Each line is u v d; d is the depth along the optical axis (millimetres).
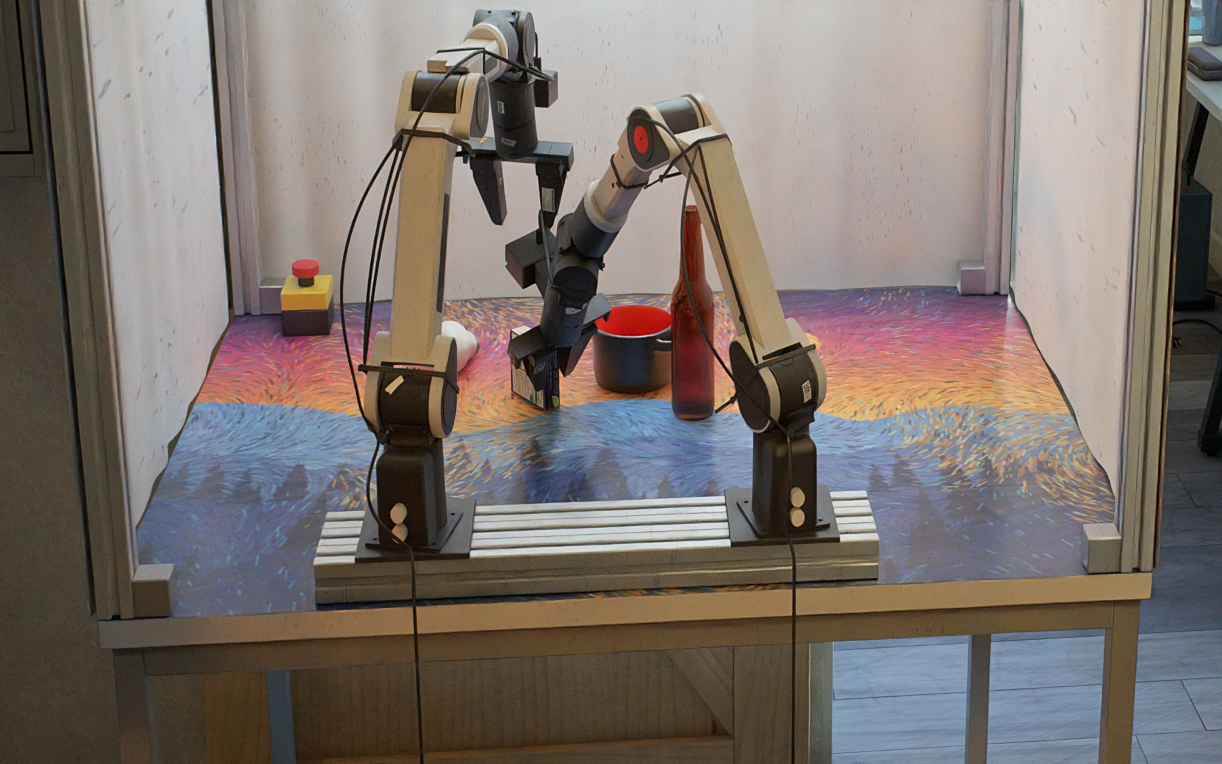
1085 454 2581
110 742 3397
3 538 3277
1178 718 3956
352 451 2542
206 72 2802
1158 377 2234
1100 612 2313
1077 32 2654
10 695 3350
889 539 2356
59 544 3293
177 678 3383
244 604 2185
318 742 3415
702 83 3001
